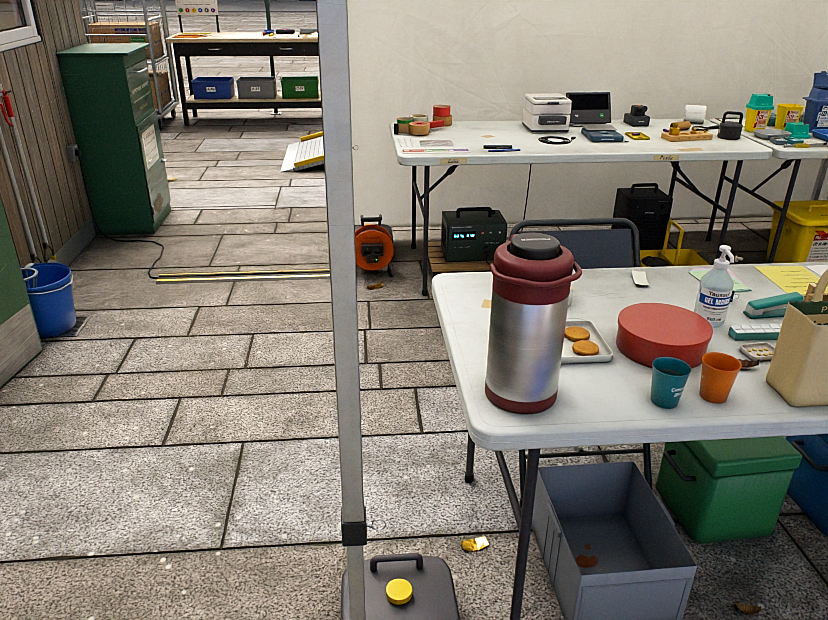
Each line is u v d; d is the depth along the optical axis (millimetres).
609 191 4223
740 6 3785
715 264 1639
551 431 1310
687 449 2029
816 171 4289
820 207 3724
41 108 3544
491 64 3803
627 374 1488
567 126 3554
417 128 3462
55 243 3656
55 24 3749
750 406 1384
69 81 3820
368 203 4115
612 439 1329
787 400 1390
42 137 3544
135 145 4012
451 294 1838
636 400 1400
